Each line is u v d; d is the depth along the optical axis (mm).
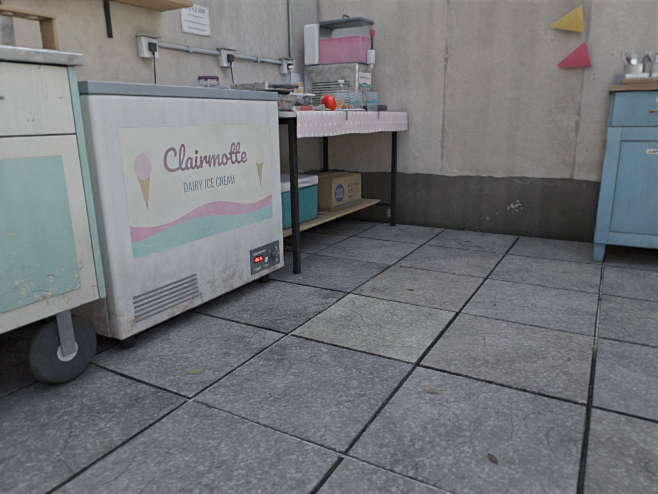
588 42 2676
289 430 1188
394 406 1280
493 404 1281
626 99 2270
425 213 3363
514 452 1097
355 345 1628
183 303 1755
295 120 2210
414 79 3191
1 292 1170
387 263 2537
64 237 1293
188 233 1737
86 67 1987
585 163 2816
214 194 1830
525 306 1937
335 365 1497
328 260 2608
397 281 2257
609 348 1577
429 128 3216
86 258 1359
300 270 2391
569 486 993
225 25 2646
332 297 2068
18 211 1183
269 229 2157
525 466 1052
